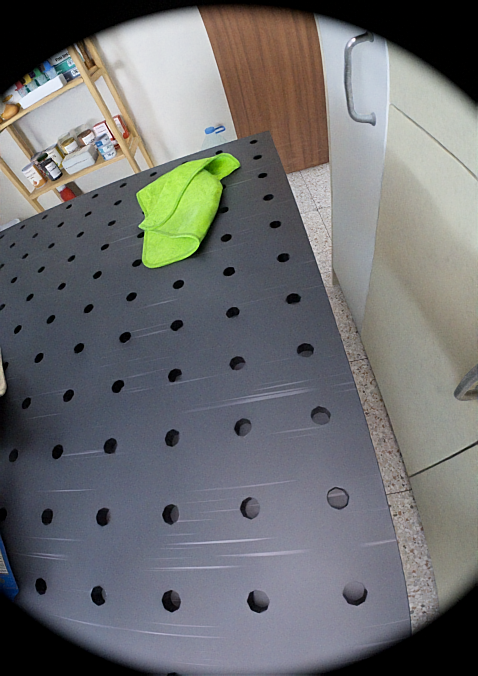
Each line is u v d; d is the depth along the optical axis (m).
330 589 0.144
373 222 0.546
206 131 1.367
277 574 0.154
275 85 1.186
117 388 0.258
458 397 0.303
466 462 0.374
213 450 0.200
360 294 0.760
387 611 0.130
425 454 0.527
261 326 0.242
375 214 0.525
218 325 0.254
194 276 0.294
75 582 0.176
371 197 0.521
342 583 0.144
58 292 0.346
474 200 0.255
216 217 0.334
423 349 0.458
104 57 1.114
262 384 0.215
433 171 0.309
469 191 0.258
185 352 0.249
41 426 0.250
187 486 0.193
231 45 1.034
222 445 0.201
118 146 1.306
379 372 0.742
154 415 0.226
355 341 0.974
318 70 1.141
